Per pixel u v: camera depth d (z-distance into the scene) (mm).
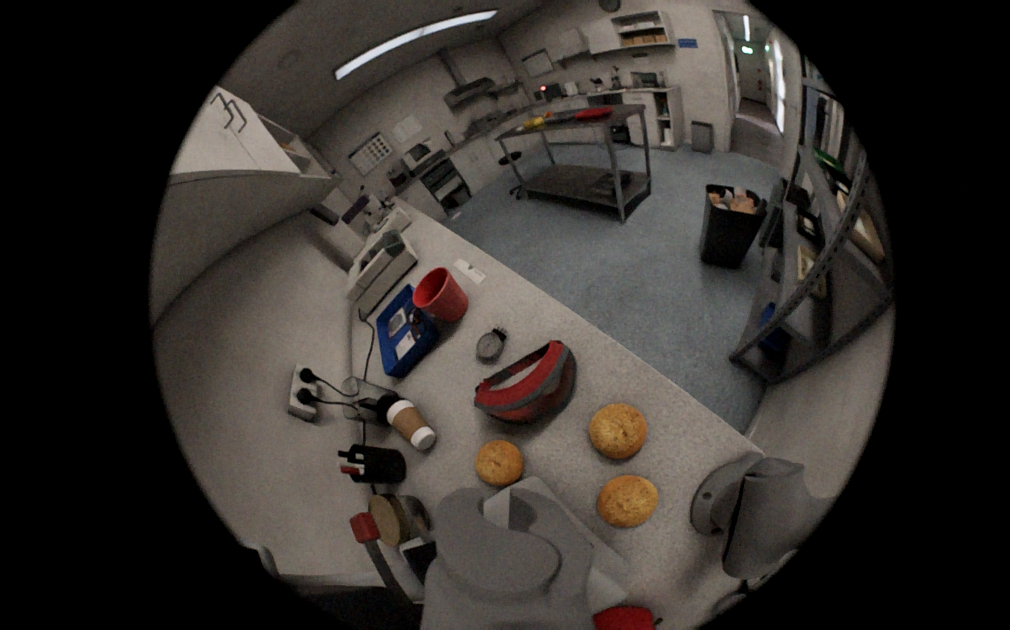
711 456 151
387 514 182
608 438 204
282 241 561
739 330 822
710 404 730
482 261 560
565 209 2098
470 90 2410
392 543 146
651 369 256
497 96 3002
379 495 206
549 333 359
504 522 141
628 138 2467
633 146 2441
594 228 1763
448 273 421
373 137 2295
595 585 66
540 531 61
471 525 62
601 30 1148
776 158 1137
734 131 1798
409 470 298
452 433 319
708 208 880
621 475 193
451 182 3117
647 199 1701
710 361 842
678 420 201
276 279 440
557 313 375
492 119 2905
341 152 2095
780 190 598
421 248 810
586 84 2341
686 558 72
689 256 1221
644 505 138
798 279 381
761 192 1109
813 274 217
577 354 318
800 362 375
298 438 226
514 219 2384
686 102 1514
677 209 1485
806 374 300
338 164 2168
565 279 1582
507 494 162
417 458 310
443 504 79
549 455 246
